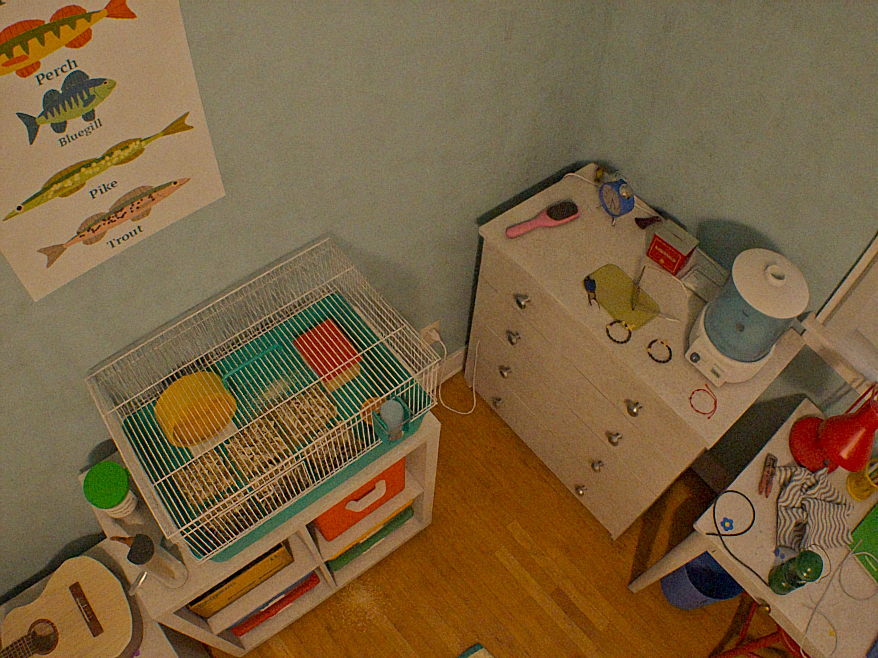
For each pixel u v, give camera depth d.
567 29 1.483
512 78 1.484
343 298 1.520
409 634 1.884
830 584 1.329
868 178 1.214
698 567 2.031
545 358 1.802
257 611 1.737
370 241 1.564
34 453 1.225
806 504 1.419
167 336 1.300
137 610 1.406
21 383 1.084
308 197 1.313
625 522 1.911
